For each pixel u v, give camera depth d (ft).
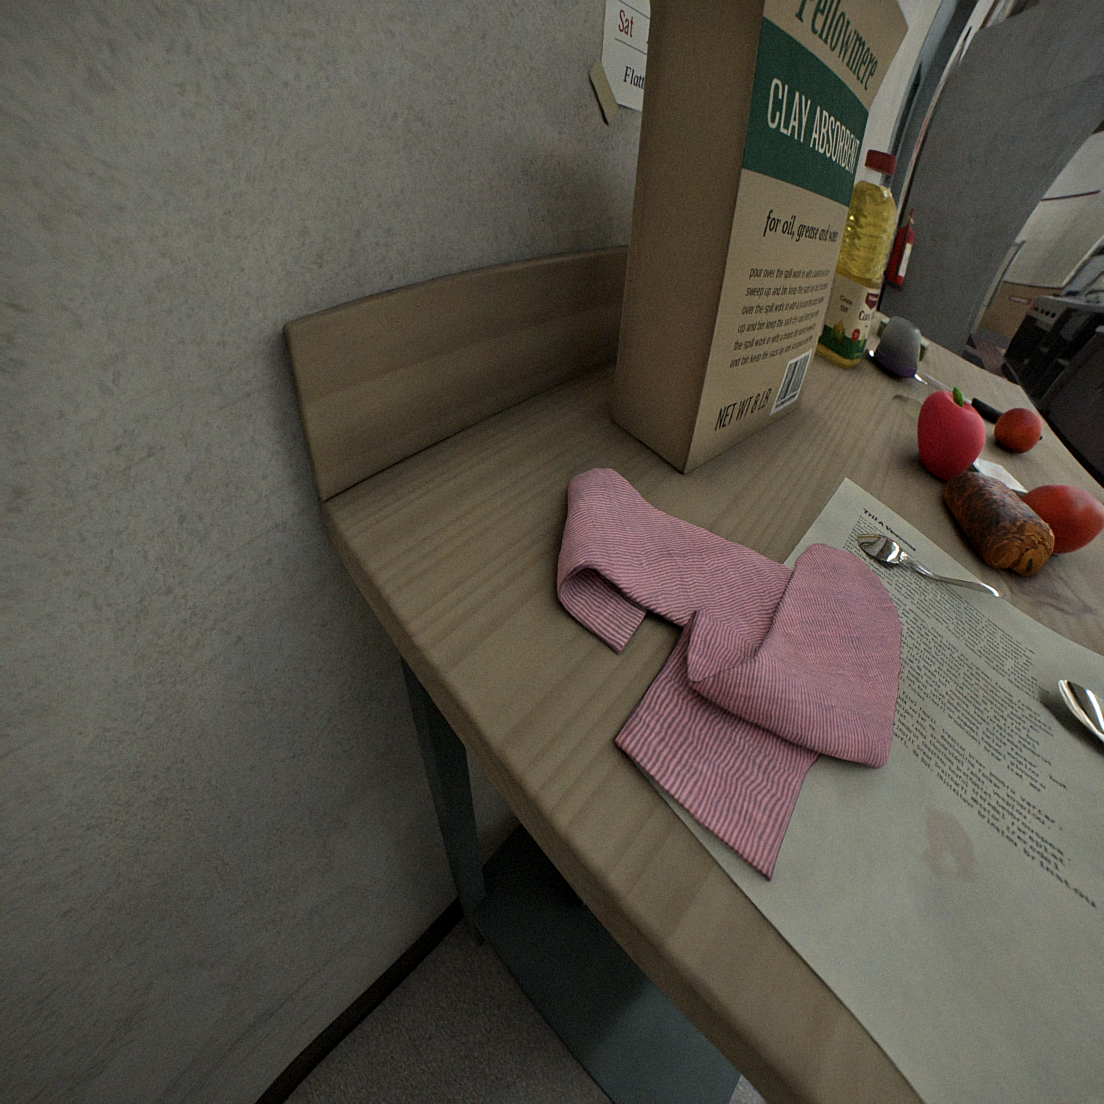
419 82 0.782
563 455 1.155
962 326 8.450
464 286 1.023
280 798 1.246
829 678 0.676
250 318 0.740
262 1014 1.554
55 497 0.564
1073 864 0.498
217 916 1.172
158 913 0.984
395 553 0.873
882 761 0.580
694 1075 1.791
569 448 1.180
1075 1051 0.386
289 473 0.930
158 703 0.831
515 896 2.410
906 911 0.458
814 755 0.613
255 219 0.672
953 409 1.168
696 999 0.442
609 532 0.874
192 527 0.789
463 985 2.618
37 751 0.659
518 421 1.262
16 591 0.567
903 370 1.922
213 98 0.538
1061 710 0.672
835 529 1.027
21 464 0.525
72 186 0.473
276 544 0.966
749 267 0.897
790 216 0.890
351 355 0.879
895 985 0.404
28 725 0.637
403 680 1.509
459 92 0.856
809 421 1.449
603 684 0.706
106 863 0.827
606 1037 1.935
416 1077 2.196
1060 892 0.474
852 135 0.949
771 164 0.787
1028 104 6.769
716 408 1.078
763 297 0.971
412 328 0.965
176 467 0.723
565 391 1.416
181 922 1.059
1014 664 0.747
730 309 0.930
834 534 1.012
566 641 0.759
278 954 1.499
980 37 6.888
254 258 0.701
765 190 0.813
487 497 1.014
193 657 0.878
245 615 0.960
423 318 0.976
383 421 1.003
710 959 0.450
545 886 2.459
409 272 0.966
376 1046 2.280
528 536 0.933
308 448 0.904
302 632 1.112
